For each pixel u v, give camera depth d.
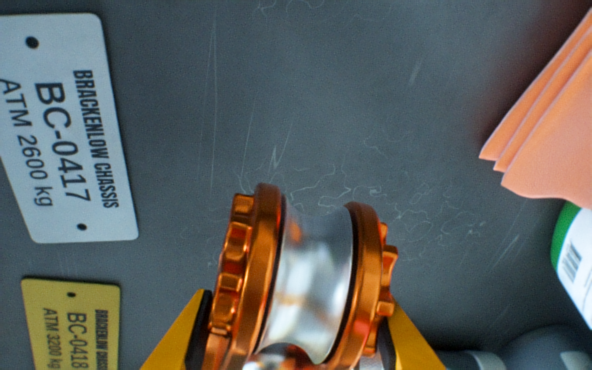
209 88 0.190
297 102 0.199
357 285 0.116
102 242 0.234
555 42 0.196
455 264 0.283
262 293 0.112
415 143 0.221
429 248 0.270
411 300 0.300
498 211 0.258
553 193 0.222
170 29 0.173
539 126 0.197
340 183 0.230
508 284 0.304
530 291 0.314
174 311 0.276
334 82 0.196
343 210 0.134
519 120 0.209
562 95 0.189
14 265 0.237
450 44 0.191
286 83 0.193
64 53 0.170
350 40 0.185
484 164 0.235
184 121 0.198
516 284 0.306
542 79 0.200
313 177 0.226
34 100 0.180
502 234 0.271
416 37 0.188
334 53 0.188
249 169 0.218
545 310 0.333
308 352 0.130
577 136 0.202
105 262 0.244
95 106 0.185
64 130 0.190
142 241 0.238
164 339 0.126
